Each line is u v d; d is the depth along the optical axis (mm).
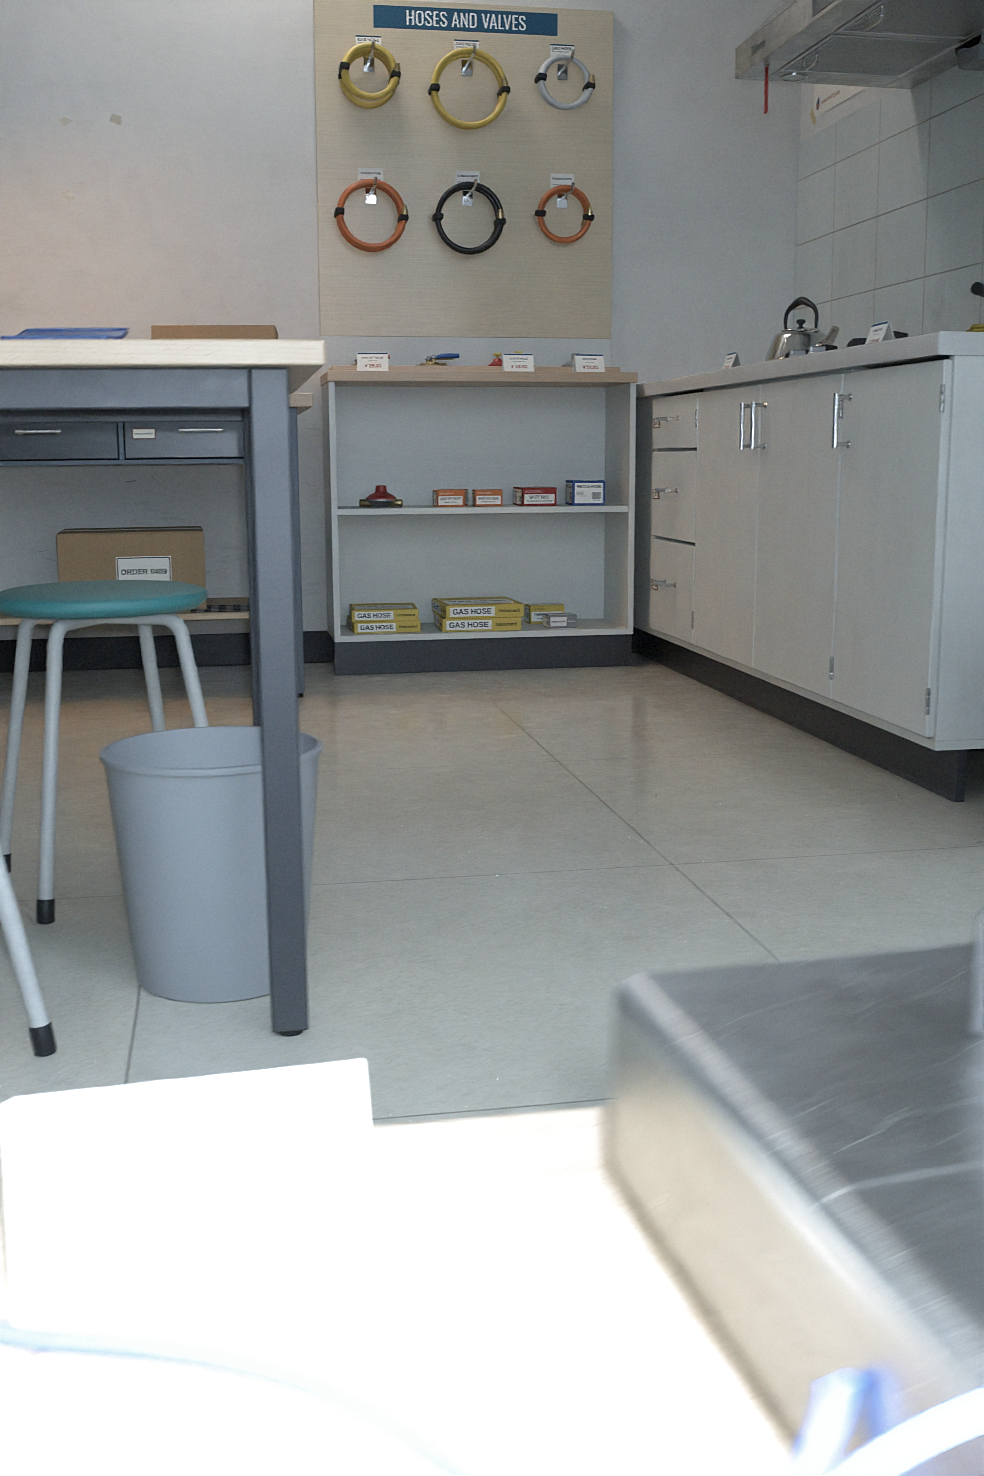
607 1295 368
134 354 1394
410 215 4309
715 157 4459
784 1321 280
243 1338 350
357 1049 1561
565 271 4423
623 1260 384
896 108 3829
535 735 3322
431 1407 324
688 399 3887
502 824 2519
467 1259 385
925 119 3674
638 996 369
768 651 3385
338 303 4319
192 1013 1664
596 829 2481
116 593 2002
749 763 3007
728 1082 315
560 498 4554
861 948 1871
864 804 2647
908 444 2645
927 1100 303
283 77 4188
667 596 4148
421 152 4280
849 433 2894
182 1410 323
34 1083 1475
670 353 4550
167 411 1977
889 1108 300
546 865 2264
